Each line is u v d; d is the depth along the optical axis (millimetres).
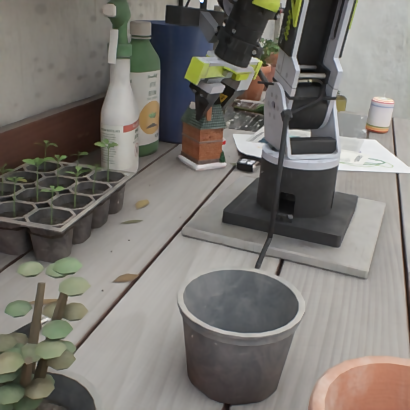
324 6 592
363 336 456
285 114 591
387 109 1123
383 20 2276
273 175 619
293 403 377
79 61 860
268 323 418
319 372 409
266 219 612
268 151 631
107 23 927
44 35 758
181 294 378
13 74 706
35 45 742
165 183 782
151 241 602
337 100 2149
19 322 447
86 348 420
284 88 608
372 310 495
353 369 285
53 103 809
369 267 565
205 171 843
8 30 682
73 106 822
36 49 746
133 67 830
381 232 661
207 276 411
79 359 408
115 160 766
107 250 576
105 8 676
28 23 719
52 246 534
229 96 842
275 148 659
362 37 2324
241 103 1359
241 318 428
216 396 371
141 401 370
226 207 639
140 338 436
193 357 371
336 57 600
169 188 763
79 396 303
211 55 786
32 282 507
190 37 905
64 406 302
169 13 768
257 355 349
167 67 925
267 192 632
